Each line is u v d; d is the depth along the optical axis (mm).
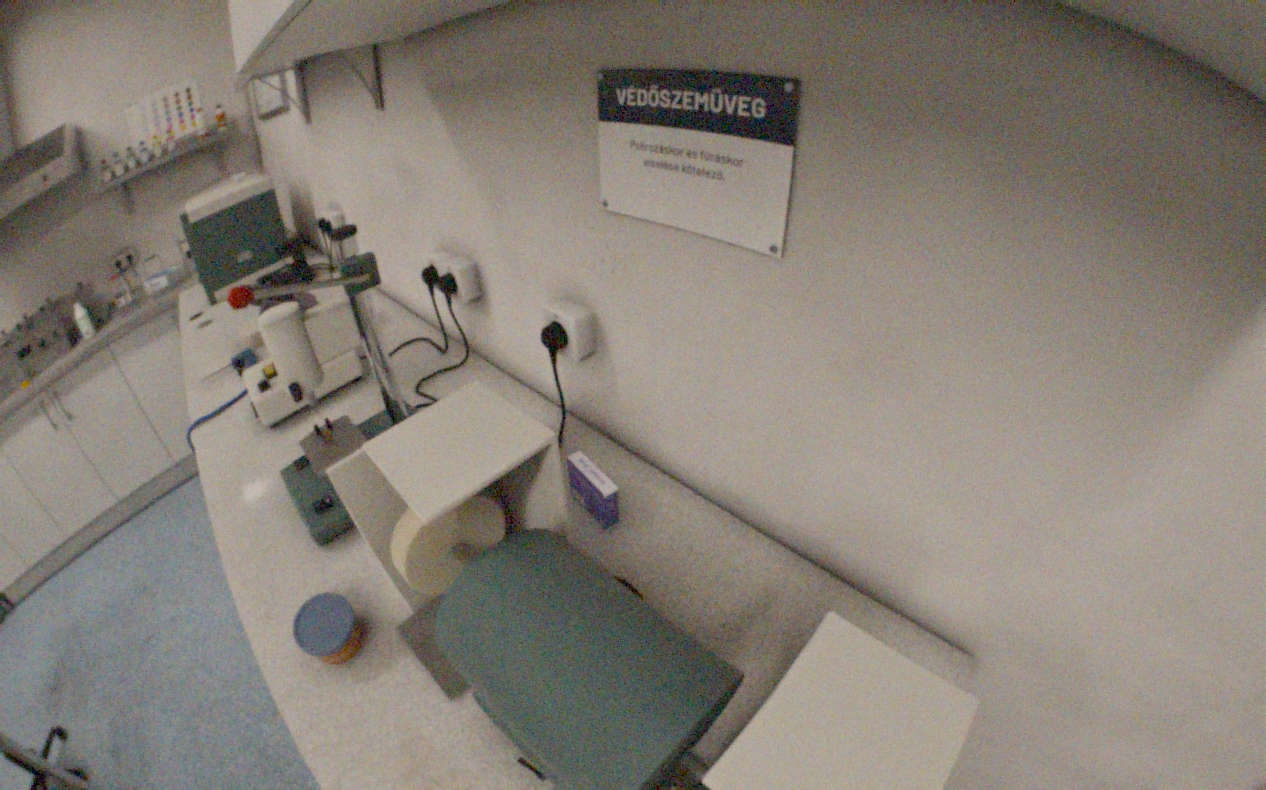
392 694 461
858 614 531
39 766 415
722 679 292
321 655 446
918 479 443
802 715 225
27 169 803
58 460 1250
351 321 590
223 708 1096
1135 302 224
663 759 244
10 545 1039
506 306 846
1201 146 131
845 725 216
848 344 438
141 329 1467
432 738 425
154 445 1675
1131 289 223
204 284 1296
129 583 1391
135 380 1512
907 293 372
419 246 990
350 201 1192
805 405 509
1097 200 218
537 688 290
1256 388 150
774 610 547
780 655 500
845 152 349
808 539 598
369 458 410
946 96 265
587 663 293
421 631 516
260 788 921
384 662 491
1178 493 231
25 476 1100
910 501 461
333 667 478
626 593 361
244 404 890
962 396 373
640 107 457
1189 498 222
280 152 1609
